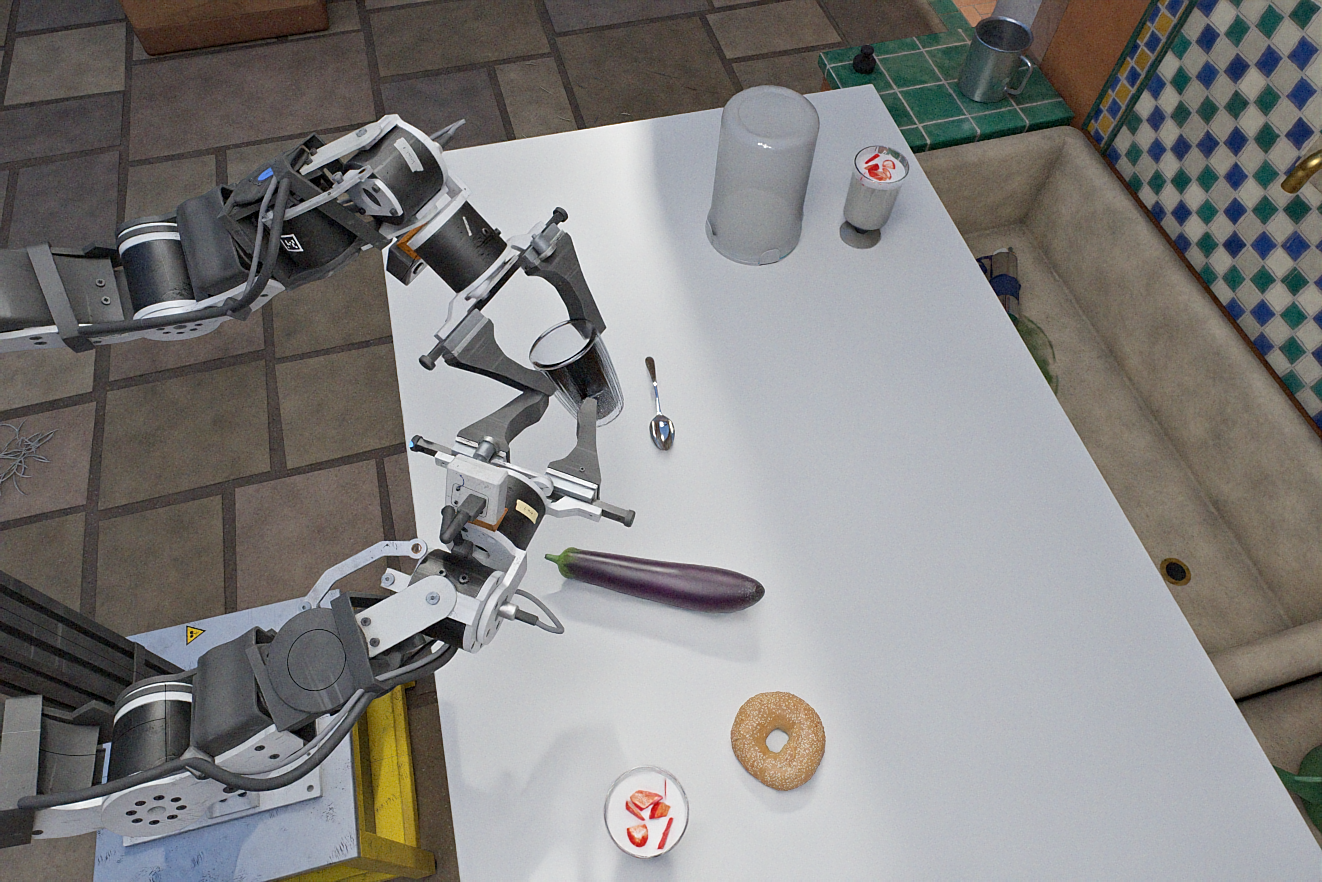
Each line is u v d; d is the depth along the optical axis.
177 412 1.908
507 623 0.849
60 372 1.955
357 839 1.053
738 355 1.022
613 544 0.894
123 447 1.859
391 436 1.887
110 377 1.951
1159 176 1.386
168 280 0.641
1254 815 0.772
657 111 2.457
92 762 0.527
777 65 2.573
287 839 1.049
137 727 0.532
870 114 1.249
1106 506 0.929
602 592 0.867
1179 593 1.301
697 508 0.918
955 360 1.025
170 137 2.360
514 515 0.576
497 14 2.674
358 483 1.827
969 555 0.896
